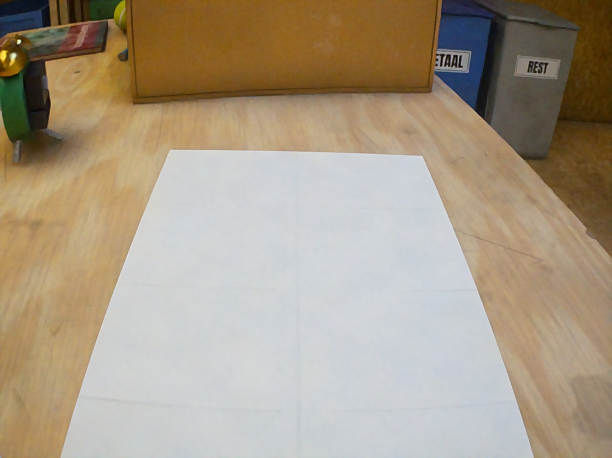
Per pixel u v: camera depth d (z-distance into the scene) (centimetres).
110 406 27.5
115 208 44.2
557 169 247.6
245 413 27.9
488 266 39.2
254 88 65.5
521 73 226.3
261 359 31.2
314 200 46.0
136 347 31.4
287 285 36.9
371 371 30.7
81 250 39.3
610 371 30.0
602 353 31.4
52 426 26.0
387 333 33.3
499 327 33.8
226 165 50.7
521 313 34.9
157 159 51.6
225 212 44.1
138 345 31.6
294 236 41.6
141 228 41.8
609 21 269.2
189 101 64.3
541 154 254.2
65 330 32.2
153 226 42.1
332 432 27.0
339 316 34.5
